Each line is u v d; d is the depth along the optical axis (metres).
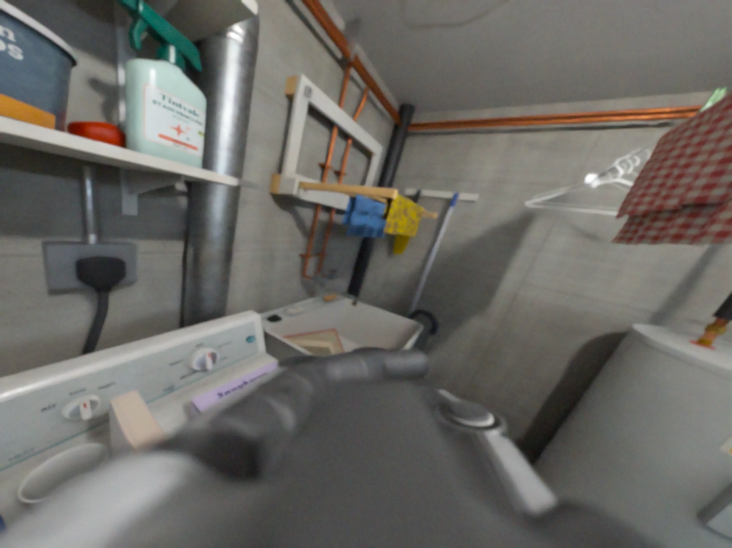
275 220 0.814
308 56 0.688
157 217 0.533
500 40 0.713
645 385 0.652
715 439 0.536
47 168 0.385
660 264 0.872
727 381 0.531
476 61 0.812
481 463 0.069
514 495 0.057
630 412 0.667
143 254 0.537
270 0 0.556
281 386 0.073
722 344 0.705
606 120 0.847
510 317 1.137
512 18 0.639
